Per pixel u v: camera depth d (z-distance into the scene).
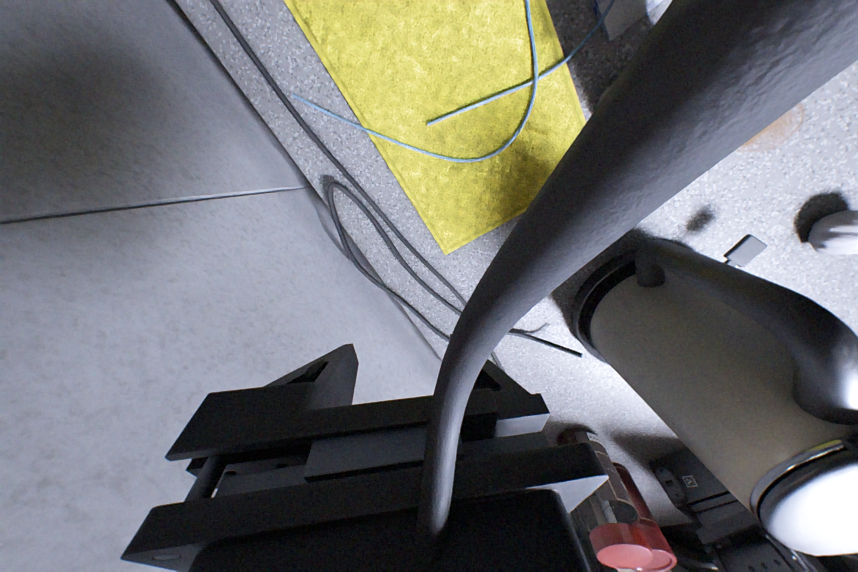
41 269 0.133
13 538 0.098
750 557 0.318
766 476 0.150
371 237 0.342
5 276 0.123
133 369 0.145
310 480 0.060
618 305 0.283
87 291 0.144
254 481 0.062
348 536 0.051
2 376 0.111
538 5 0.230
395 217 0.327
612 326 0.283
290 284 0.270
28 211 0.138
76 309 0.137
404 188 0.307
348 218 0.334
